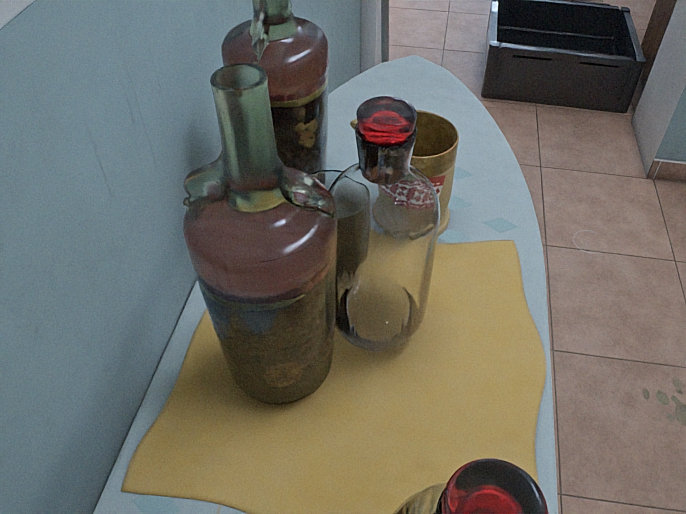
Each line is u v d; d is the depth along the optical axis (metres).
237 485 0.497
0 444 0.428
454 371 0.572
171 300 0.709
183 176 0.700
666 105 2.015
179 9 0.631
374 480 0.500
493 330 0.605
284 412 0.544
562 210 2.020
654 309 1.728
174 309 0.721
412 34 2.879
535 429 0.527
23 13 0.397
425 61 0.972
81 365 0.528
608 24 2.619
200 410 0.545
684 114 1.938
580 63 2.306
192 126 0.707
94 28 0.482
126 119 0.554
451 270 0.660
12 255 0.419
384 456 0.514
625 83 2.329
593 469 1.402
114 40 0.515
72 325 0.506
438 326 0.609
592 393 1.542
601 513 1.330
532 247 0.684
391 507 0.484
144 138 0.593
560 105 2.449
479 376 0.568
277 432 0.530
